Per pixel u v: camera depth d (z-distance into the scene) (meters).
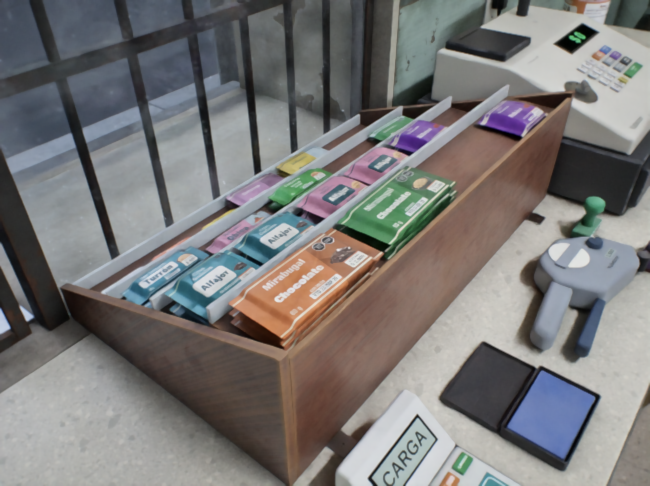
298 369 0.495
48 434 0.635
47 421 0.648
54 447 0.622
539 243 0.896
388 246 0.602
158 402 0.666
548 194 1.006
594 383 0.682
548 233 0.916
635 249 0.882
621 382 0.683
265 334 0.504
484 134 0.834
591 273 0.772
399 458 0.549
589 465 0.600
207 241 0.783
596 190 0.943
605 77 0.990
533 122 0.828
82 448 0.621
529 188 0.887
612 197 0.933
